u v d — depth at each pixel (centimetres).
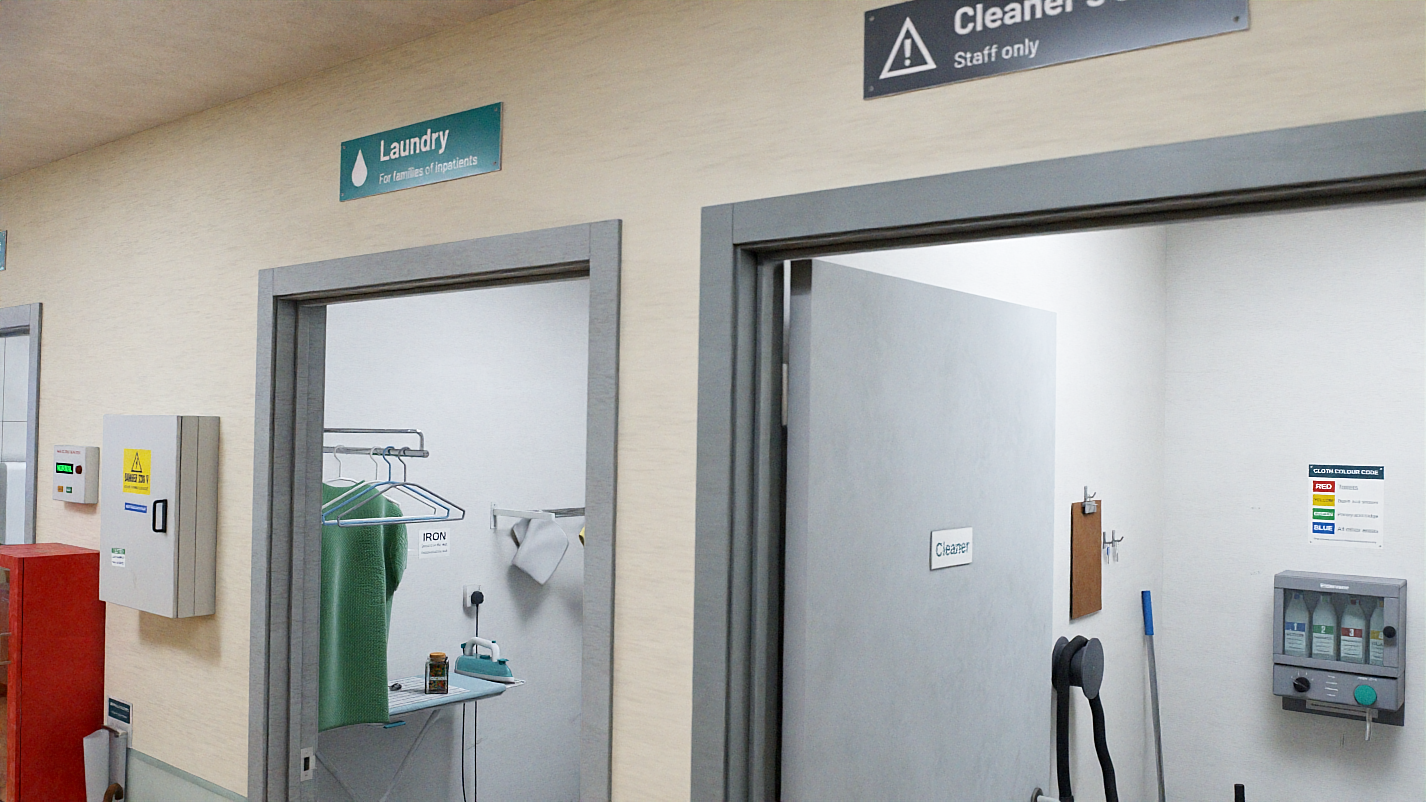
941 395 215.4
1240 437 364.3
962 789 222.4
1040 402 249.1
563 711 496.4
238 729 265.3
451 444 448.2
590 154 197.4
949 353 217.7
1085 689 297.0
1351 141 122.8
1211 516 369.2
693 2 183.8
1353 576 338.8
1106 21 140.9
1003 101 149.9
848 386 191.2
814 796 184.0
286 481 260.5
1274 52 129.1
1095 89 142.2
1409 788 331.4
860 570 194.1
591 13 198.3
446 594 446.3
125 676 302.2
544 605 487.5
